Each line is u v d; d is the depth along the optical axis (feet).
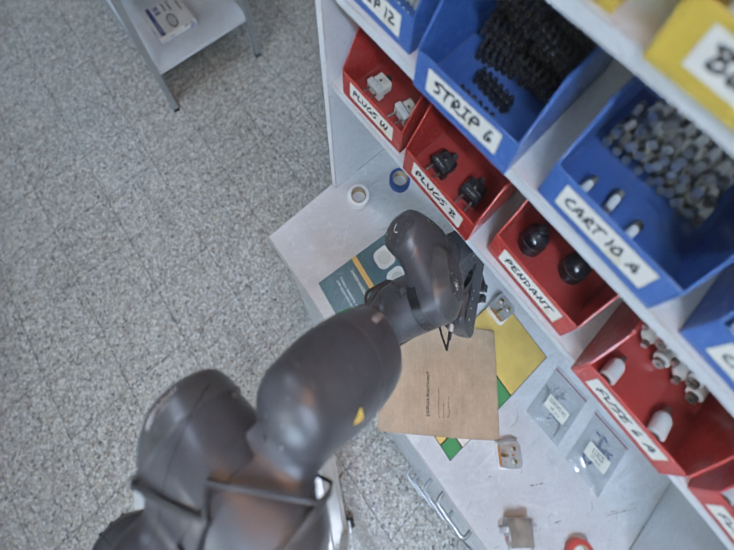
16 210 6.374
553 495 2.526
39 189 6.523
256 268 6.141
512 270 1.834
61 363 5.550
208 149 6.894
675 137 1.231
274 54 7.721
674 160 1.327
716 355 1.143
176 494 1.001
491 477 2.553
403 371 2.742
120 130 6.986
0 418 5.266
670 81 0.845
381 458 5.249
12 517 4.858
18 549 4.735
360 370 1.156
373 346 1.244
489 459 2.591
